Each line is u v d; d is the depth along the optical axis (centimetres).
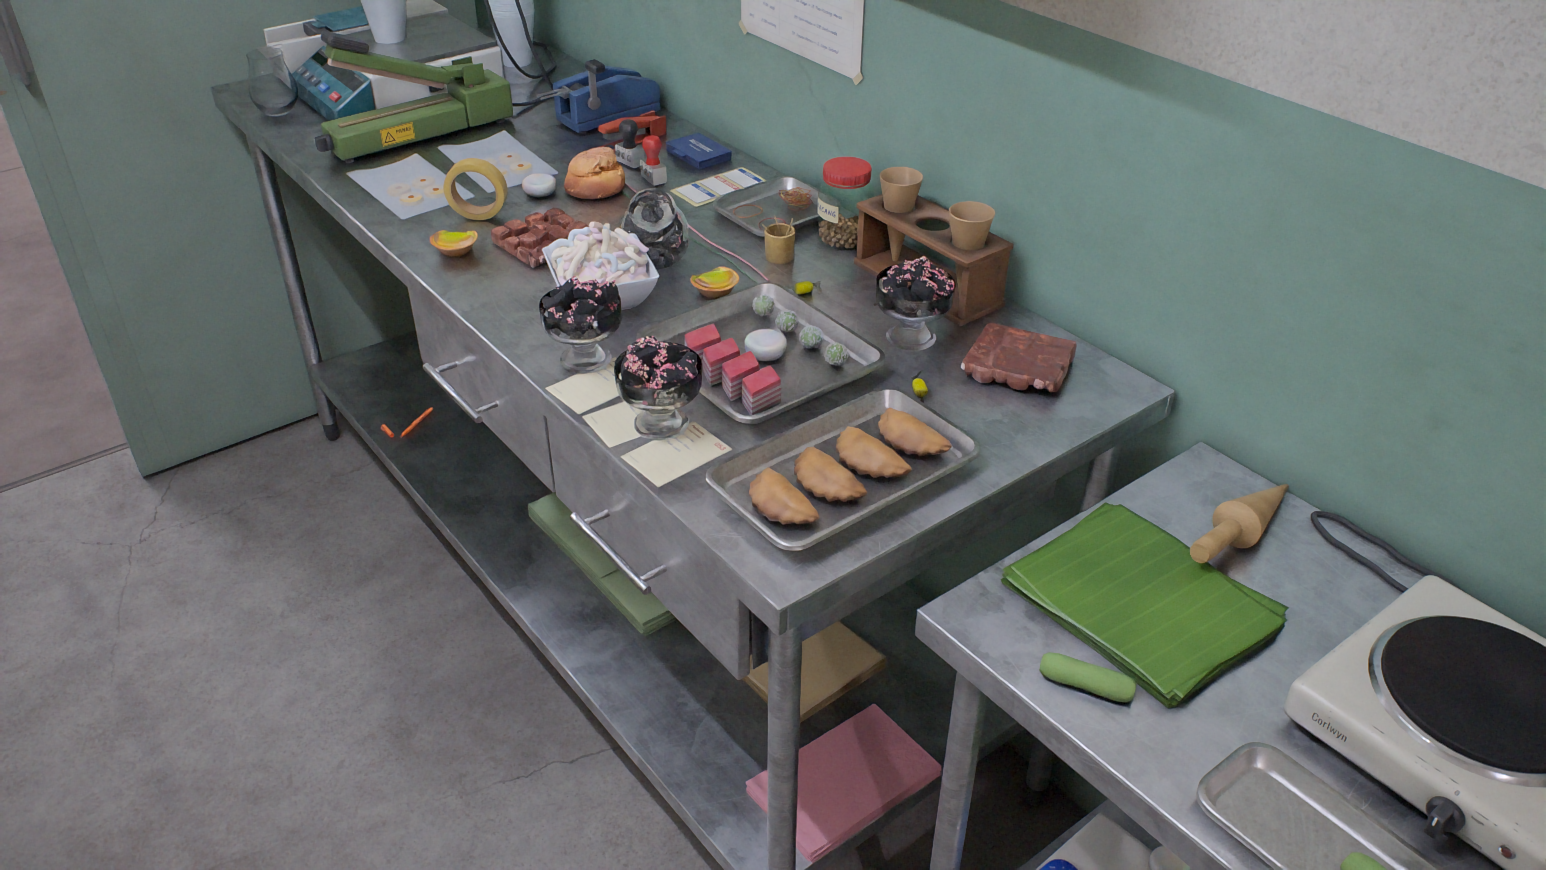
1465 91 116.8
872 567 133.1
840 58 187.0
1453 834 110.4
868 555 132.5
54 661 233.3
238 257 265.9
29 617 242.6
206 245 260.4
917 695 198.6
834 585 130.1
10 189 396.8
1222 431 154.6
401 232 192.1
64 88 229.9
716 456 146.4
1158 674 123.4
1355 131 126.7
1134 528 141.3
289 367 285.8
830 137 196.3
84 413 297.8
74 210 241.1
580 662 204.1
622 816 205.8
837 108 192.3
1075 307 167.1
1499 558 131.0
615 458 146.1
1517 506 127.4
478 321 170.9
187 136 247.5
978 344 161.7
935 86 173.2
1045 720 121.5
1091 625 128.9
